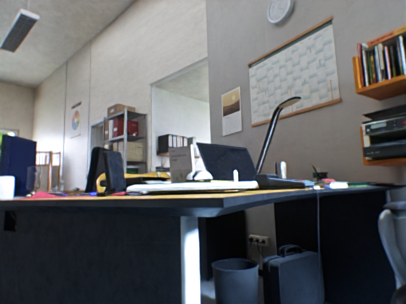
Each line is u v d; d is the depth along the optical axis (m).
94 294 0.554
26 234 0.756
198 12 3.453
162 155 4.851
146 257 0.478
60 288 0.629
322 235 1.848
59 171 6.186
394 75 1.411
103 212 0.444
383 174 1.636
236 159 1.465
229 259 1.729
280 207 2.152
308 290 1.719
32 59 6.396
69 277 0.612
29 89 8.052
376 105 1.690
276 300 1.604
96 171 3.009
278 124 2.324
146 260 0.478
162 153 4.738
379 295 1.543
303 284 1.700
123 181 1.057
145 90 4.131
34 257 0.716
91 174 2.989
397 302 0.752
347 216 1.717
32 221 0.742
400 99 1.584
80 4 4.585
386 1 1.675
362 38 1.783
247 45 2.704
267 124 2.428
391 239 0.890
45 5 4.585
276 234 2.170
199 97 5.647
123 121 4.007
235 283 1.465
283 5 2.309
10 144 0.935
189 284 0.424
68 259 0.622
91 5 4.617
